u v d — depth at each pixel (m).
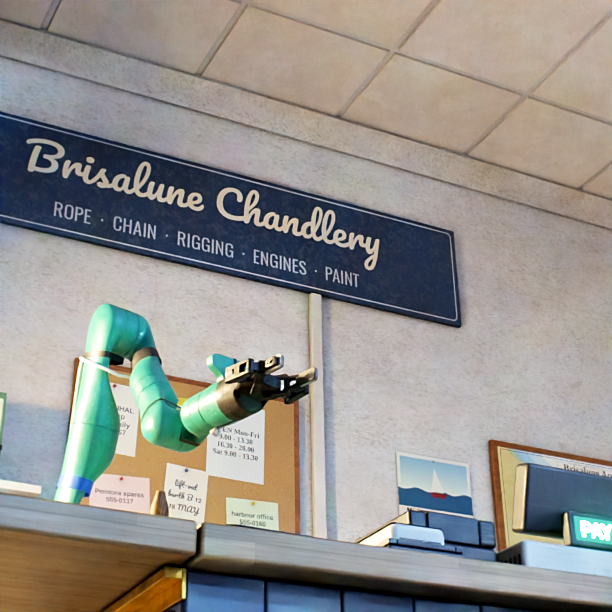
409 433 4.297
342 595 1.381
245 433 3.970
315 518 3.940
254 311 4.224
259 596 1.332
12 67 4.211
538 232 5.068
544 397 4.670
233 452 3.917
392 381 4.366
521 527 1.806
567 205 5.178
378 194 4.743
